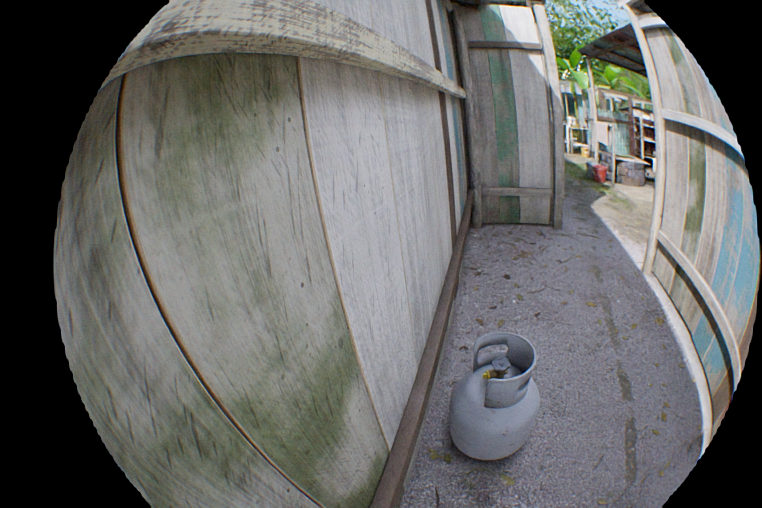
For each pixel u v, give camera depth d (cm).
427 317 112.4
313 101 37.4
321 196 42.0
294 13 22.2
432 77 95.0
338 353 47.9
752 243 42.0
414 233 92.2
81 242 9.1
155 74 12.7
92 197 9.9
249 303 28.8
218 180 23.8
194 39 12.6
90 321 9.8
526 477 86.3
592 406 107.5
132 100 11.3
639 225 270.1
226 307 25.5
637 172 401.0
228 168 24.9
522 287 201.6
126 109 11.0
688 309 123.9
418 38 95.7
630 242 238.0
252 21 17.0
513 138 260.8
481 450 89.1
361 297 56.2
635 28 98.9
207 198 22.7
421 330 103.5
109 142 10.4
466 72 231.8
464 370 144.7
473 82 244.5
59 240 5.6
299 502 31.7
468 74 232.9
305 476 34.9
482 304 191.3
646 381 107.0
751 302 40.8
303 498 33.0
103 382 9.8
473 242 273.2
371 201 59.8
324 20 28.0
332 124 43.2
